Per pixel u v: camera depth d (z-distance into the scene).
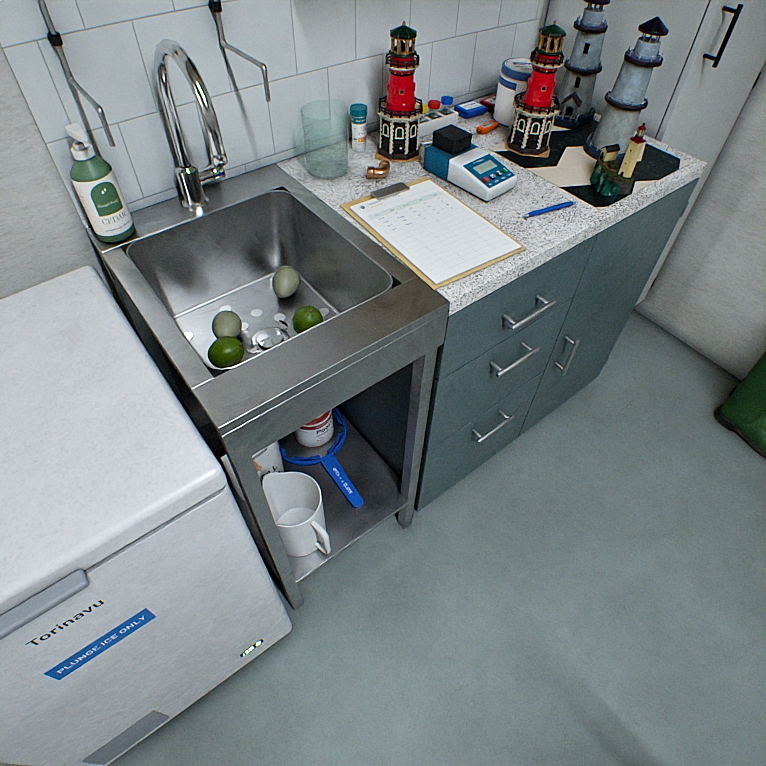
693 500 1.585
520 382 1.315
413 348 0.865
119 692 0.896
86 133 0.861
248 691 1.230
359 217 0.991
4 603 0.554
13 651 0.627
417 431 1.119
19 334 0.805
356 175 1.103
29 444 0.673
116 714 0.949
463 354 1.001
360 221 0.983
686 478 1.636
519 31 1.330
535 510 1.557
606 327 1.494
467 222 0.982
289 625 1.264
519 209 1.030
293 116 1.089
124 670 0.853
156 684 0.976
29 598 0.573
